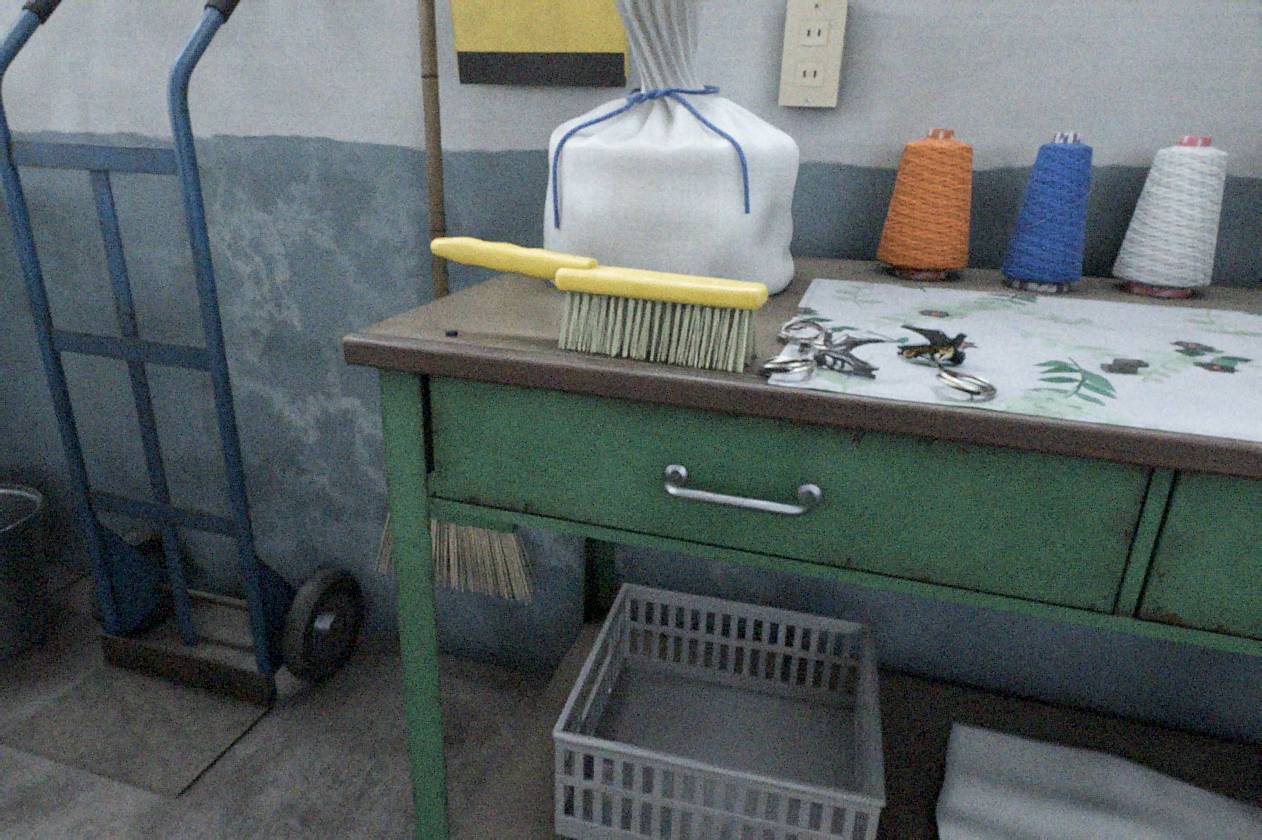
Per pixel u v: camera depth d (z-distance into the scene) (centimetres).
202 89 131.6
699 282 59.8
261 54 126.4
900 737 112.0
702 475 61.7
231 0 111.8
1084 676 119.6
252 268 140.2
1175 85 93.3
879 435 56.6
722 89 108.0
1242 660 112.1
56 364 129.7
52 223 150.3
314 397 145.3
